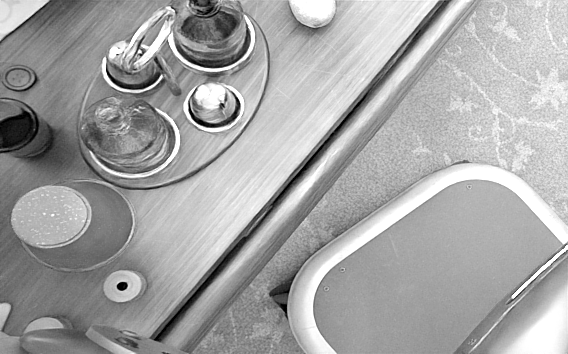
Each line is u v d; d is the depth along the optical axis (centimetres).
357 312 130.1
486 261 134.6
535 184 163.9
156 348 28.8
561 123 166.9
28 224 69.2
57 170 80.2
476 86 165.5
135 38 61.9
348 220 157.0
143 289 78.8
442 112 163.5
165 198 81.2
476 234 135.1
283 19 86.1
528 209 137.2
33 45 81.9
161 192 81.3
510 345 43.0
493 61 167.0
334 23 86.9
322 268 130.5
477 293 133.5
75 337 26.8
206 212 81.6
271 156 83.5
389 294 131.4
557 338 43.1
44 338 26.4
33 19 82.3
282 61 85.3
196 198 81.7
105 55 75.5
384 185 159.2
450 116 163.6
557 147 165.9
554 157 165.5
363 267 131.5
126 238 79.3
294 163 83.7
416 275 132.5
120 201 78.6
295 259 154.3
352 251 131.7
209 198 81.8
